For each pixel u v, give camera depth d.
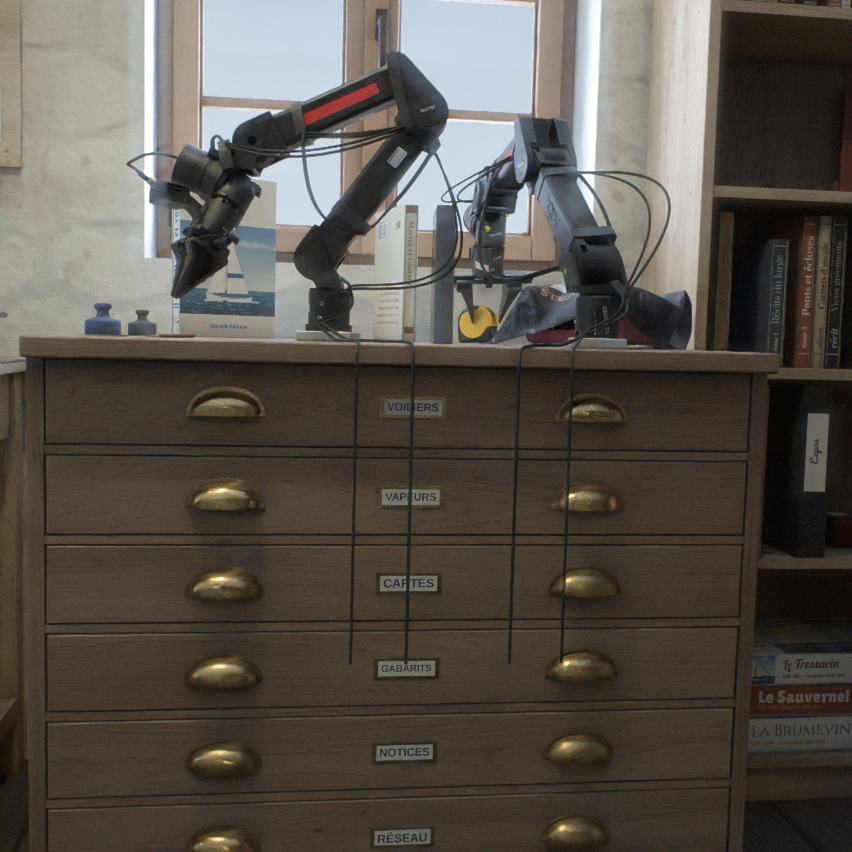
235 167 1.484
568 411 1.413
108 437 1.353
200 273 1.474
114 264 2.030
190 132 2.189
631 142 2.140
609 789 1.486
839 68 2.156
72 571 1.362
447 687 1.441
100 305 1.528
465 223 2.004
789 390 1.964
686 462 1.457
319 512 1.396
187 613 1.386
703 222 1.842
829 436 1.914
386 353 1.355
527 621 1.448
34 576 1.357
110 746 1.388
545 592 1.447
